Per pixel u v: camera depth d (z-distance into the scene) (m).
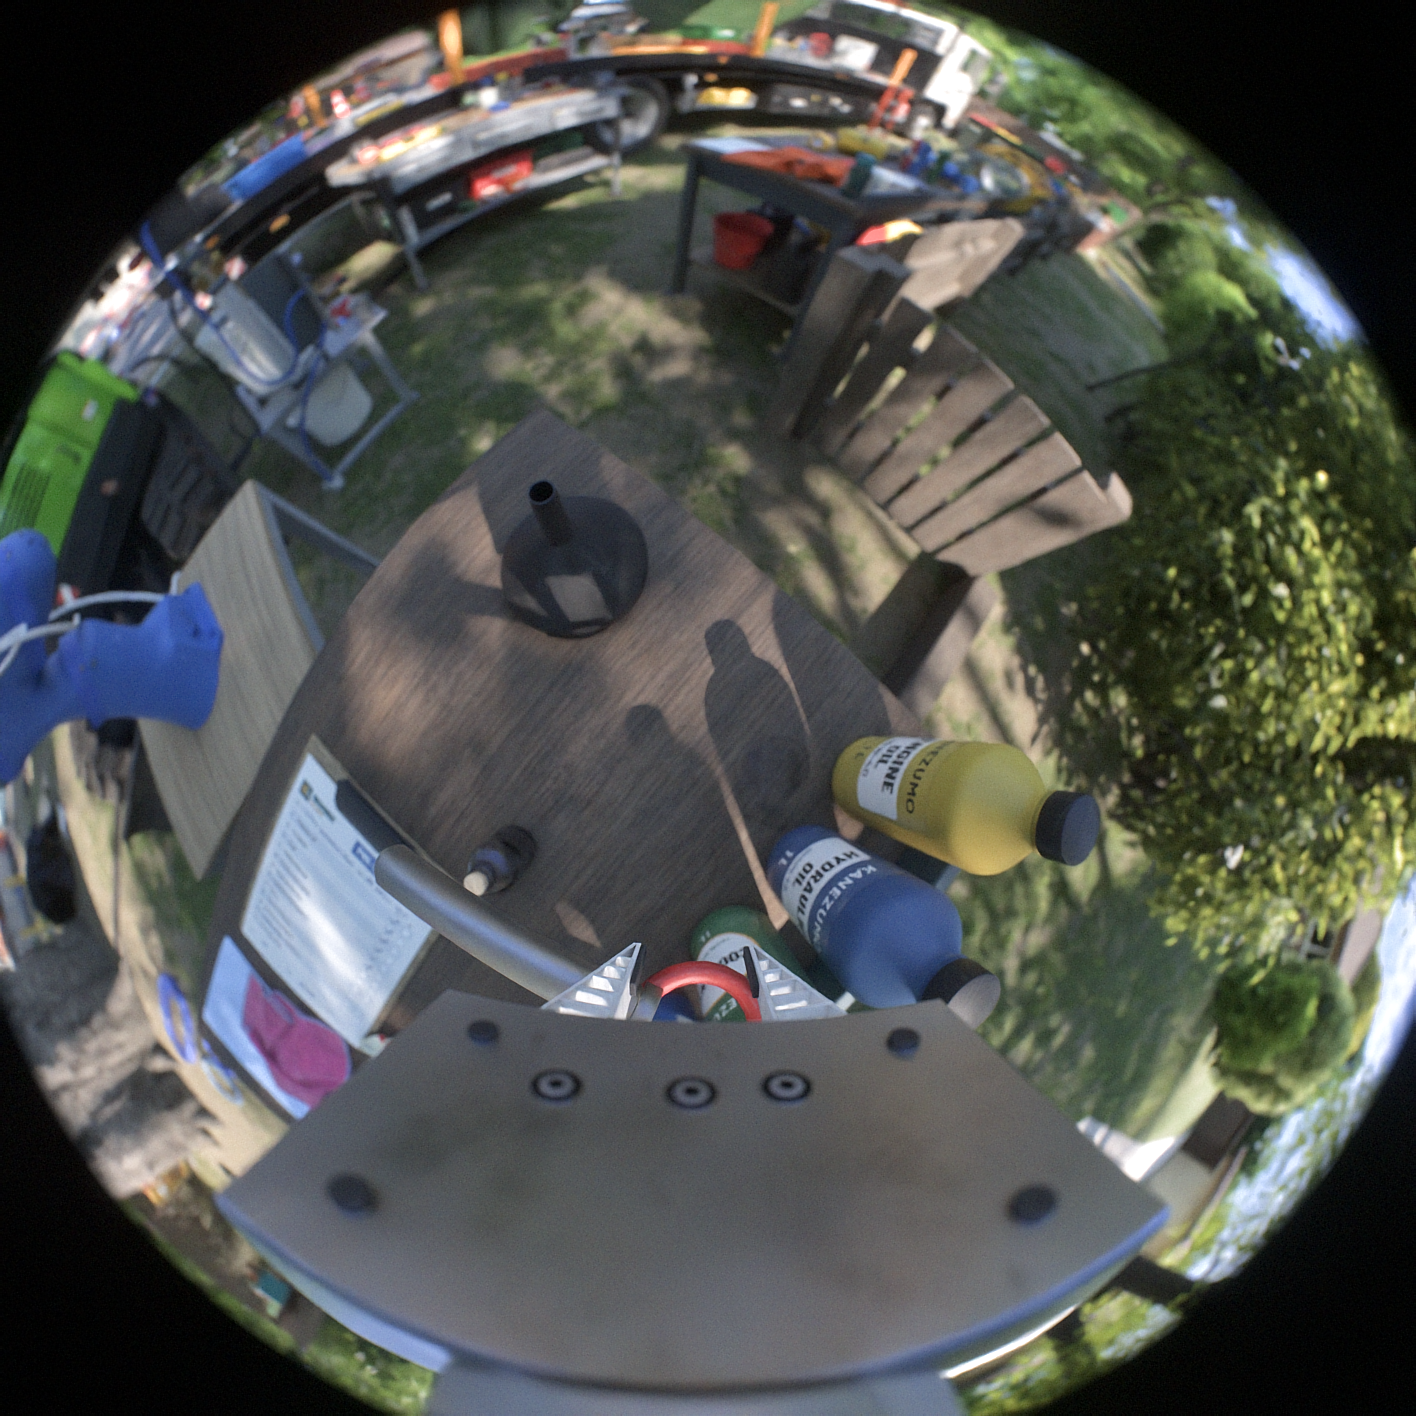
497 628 0.344
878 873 0.241
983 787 0.205
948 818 0.216
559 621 0.329
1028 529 0.897
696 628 0.368
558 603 0.316
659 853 0.364
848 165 0.542
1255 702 0.698
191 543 0.678
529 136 0.506
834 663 0.385
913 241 0.625
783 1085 0.052
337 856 0.314
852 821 0.388
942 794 0.225
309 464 0.875
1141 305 2.203
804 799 0.382
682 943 0.367
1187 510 0.912
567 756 0.353
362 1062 0.311
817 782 0.383
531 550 0.293
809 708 0.382
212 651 0.311
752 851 0.375
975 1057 0.051
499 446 0.340
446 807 0.338
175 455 0.509
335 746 0.320
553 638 0.351
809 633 0.382
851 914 0.220
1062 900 1.421
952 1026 0.062
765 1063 0.059
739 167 0.529
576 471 0.352
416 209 0.635
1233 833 0.802
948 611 1.187
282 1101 0.272
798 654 0.381
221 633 0.322
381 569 0.326
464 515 0.337
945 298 1.206
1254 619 0.516
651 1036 0.067
